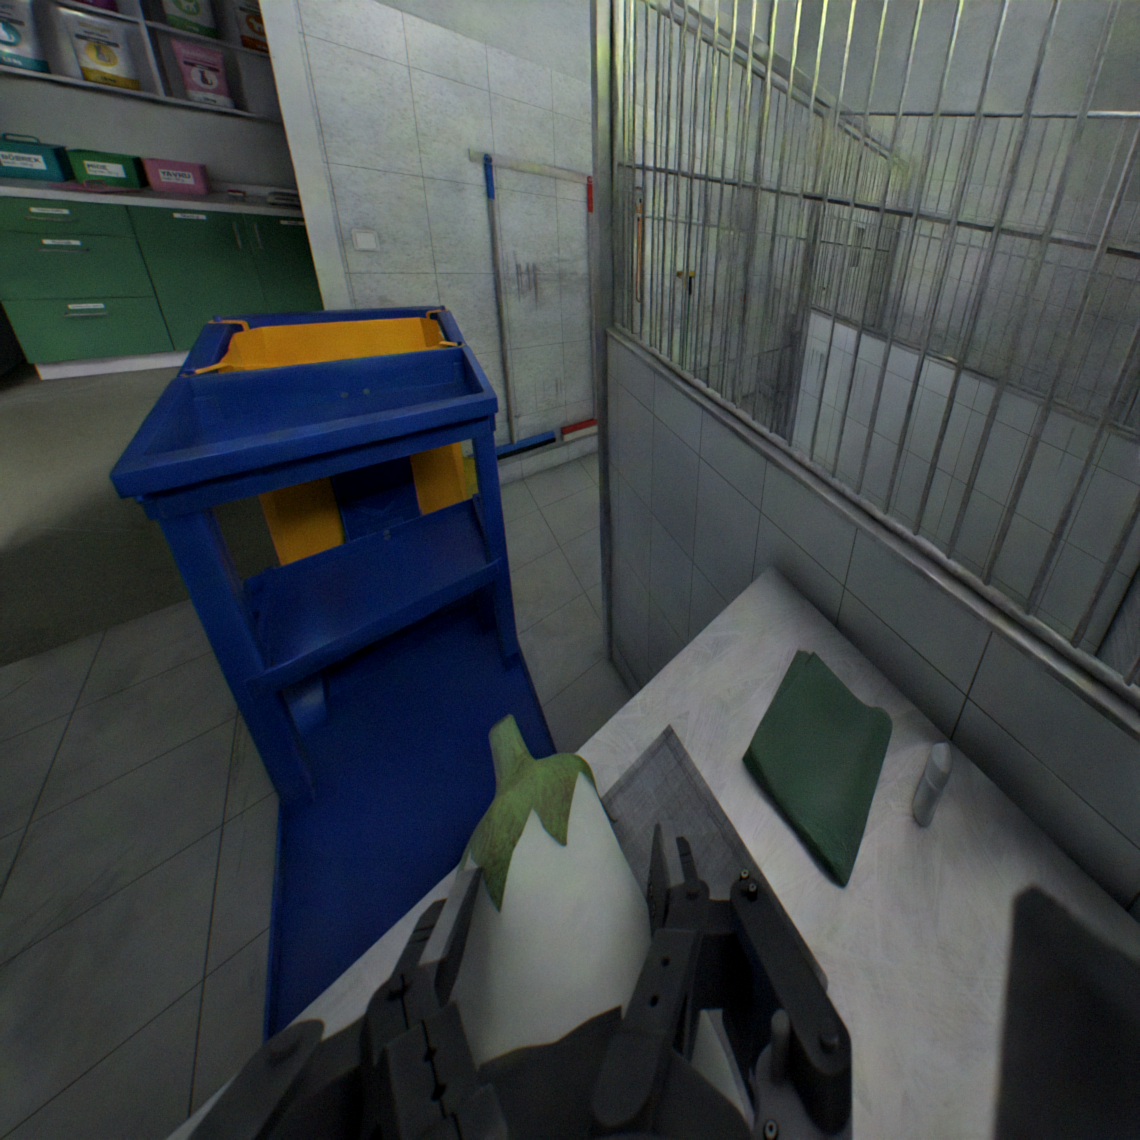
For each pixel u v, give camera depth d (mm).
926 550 494
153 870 792
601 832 145
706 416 756
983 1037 279
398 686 1080
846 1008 280
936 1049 271
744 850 341
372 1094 71
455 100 1459
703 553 835
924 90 2292
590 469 2223
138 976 689
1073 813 401
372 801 881
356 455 760
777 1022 87
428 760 962
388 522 1080
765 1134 75
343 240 1321
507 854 128
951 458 1423
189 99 2234
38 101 1942
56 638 1077
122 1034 640
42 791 841
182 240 2145
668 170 779
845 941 307
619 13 842
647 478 969
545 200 1797
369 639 861
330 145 1244
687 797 364
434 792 916
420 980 89
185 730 984
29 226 1788
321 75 1192
